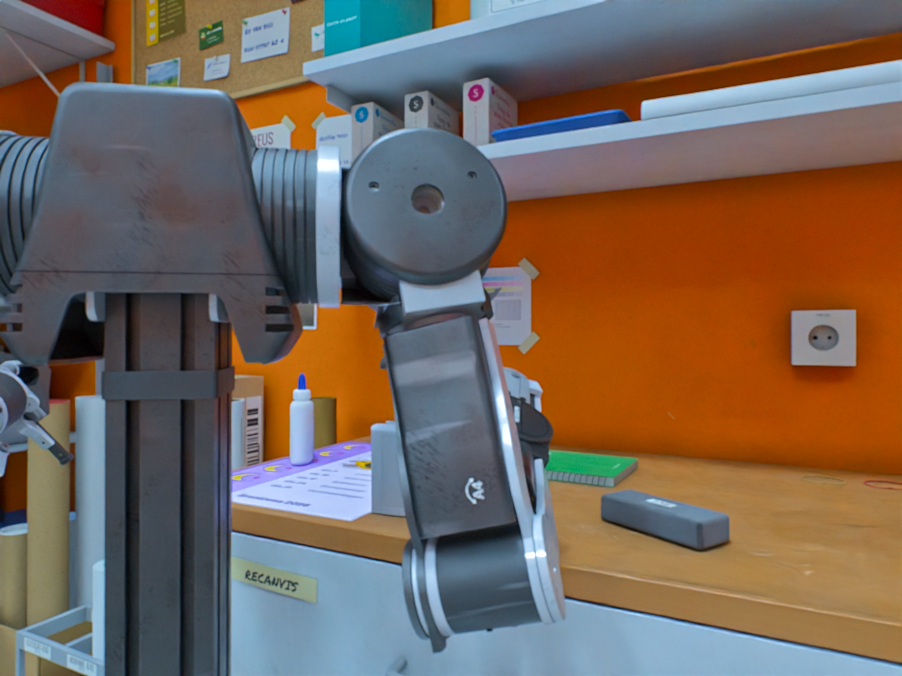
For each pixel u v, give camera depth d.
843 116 0.736
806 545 0.609
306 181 0.364
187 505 0.374
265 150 0.379
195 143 0.343
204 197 0.344
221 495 0.390
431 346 0.367
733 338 1.037
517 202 1.214
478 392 0.356
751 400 1.024
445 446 0.354
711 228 1.053
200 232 0.343
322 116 1.434
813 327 0.946
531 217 1.201
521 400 0.509
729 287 1.040
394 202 0.369
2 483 2.038
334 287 0.377
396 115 1.272
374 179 0.370
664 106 0.842
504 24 0.904
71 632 1.397
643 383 1.103
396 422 0.382
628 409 1.115
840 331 0.930
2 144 0.352
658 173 0.996
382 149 0.376
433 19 1.301
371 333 1.371
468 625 0.350
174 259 0.341
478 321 0.390
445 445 0.354
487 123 1.027
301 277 0.372
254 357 0.348
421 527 0.352
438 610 0.348
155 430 0.363
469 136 1.043
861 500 0.775
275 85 1.483
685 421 1.071
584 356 1.152
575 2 0.856
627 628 0.530
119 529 0.360
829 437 0.973
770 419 1.011
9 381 0.579
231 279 0.346
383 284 0.390
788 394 0.999
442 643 0.353
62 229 0.333
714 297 1.050
